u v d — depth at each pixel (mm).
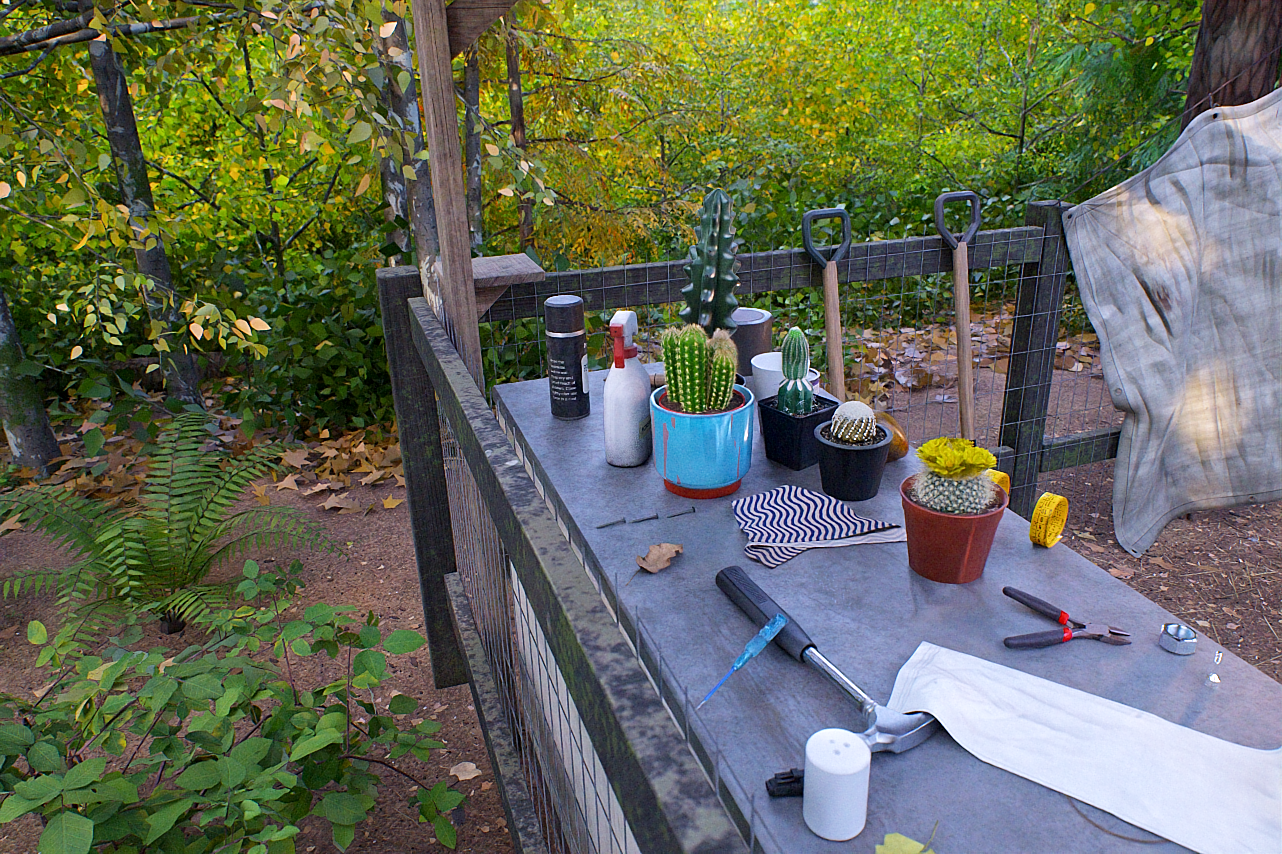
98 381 3968
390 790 1997
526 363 4494
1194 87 4332
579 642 739
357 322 4260
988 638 988
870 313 5801
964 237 2306
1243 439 2783
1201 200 2475
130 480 3509
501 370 4252
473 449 1207
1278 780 782
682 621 1035
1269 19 4067
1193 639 946
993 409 3846
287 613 2634
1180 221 2471
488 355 4059
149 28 3439
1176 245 2497
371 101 3082
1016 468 2662
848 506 1271
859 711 876
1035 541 1151
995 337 4649
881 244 2265
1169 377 2570
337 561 2890
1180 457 2844
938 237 2316
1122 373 2618
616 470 1400
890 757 832
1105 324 2556
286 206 6730
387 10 3168
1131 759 817
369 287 4620
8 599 2749
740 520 1239
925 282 6204
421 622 2571
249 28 3455
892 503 1275
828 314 2214
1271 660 2300
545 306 1532
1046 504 1133
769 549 1162
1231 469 2823
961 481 1058
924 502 1087
